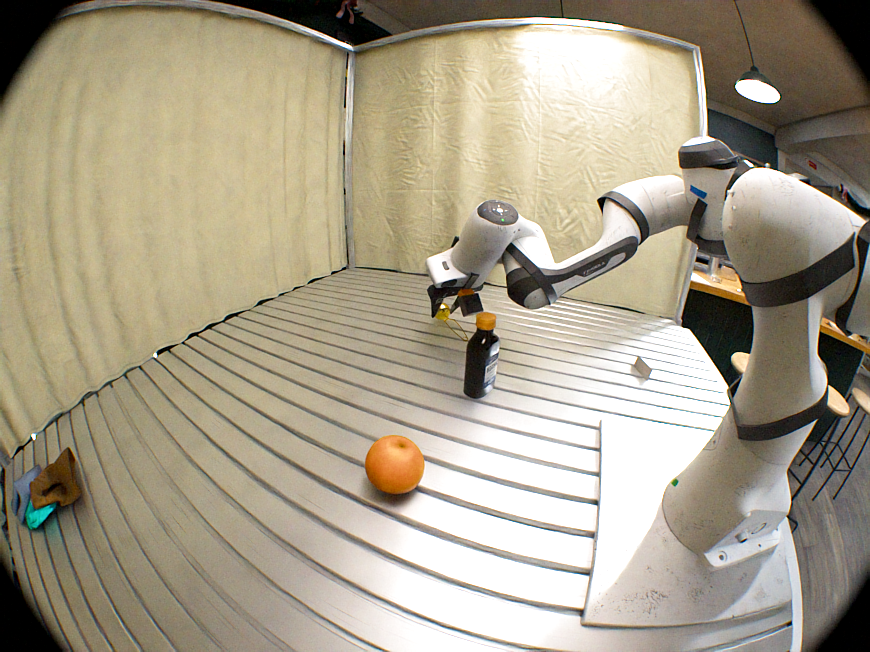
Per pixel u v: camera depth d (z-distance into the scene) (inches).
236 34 18.51
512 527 11.55
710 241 14.85
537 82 29.73
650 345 27.28
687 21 35.30
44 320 9.95
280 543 10.35
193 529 9.24
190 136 20.69
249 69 22.82
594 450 15.84
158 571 6.70
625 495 12.00
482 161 37.62
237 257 30.71
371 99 38.76
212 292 28.70
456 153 37.66
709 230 14.52
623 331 30.21
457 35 29.94
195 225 25.05
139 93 12.72
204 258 26.90
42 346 9.83
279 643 6.07
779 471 5.78
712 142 11.54
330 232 46.24
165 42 11.56
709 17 27.27
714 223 13.87
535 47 27.36
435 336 28.29
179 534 8.69
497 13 65.52
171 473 11.69
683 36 44.12
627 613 6.62
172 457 12.71
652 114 25.71
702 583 6.49
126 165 15.15
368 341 27.26
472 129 35.76
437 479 14.14
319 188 40.50
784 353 5.64
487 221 19.27
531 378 22.35
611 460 14.22
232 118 23.90
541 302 20.79
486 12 65.63
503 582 9.15
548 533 11.10
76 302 13.47
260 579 8.48
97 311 15.63
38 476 5.09
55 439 9.21
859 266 2.46
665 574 7.65
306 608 7.82
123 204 16.20
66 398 12.32
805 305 4.55
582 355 25.48
